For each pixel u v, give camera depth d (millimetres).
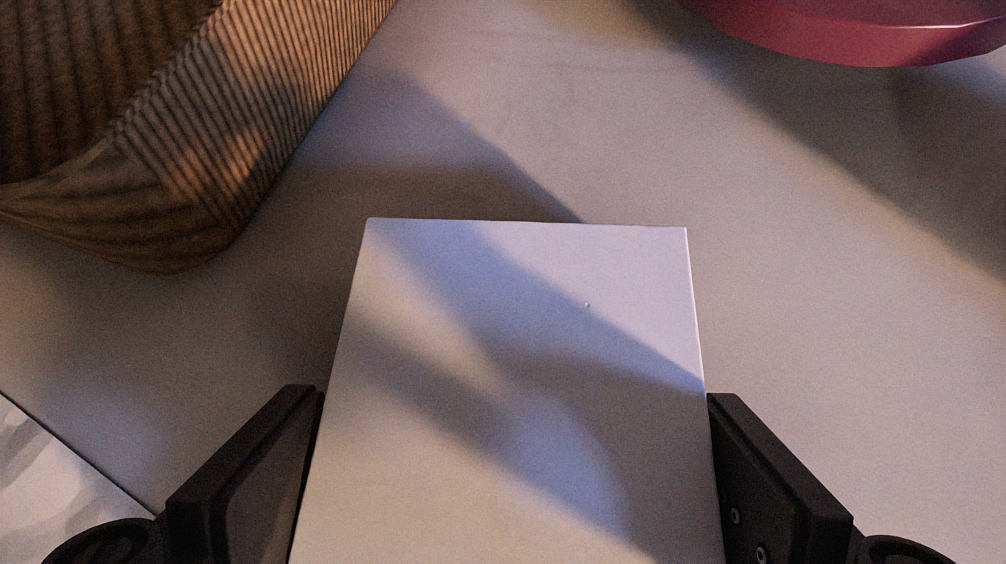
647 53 178
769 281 138
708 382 128
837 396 124
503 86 176
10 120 178
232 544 71
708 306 136
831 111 162
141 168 112
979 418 120
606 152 161
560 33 185
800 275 138
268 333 141
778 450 82
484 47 185
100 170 104
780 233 144
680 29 182
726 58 175
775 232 145
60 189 101
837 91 165
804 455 119
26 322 148
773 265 140
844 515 67
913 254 139
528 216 152
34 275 155
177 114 116
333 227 155
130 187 112
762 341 131
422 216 155
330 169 165
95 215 111
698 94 169
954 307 132
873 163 152
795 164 154
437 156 165
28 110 179
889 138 156
